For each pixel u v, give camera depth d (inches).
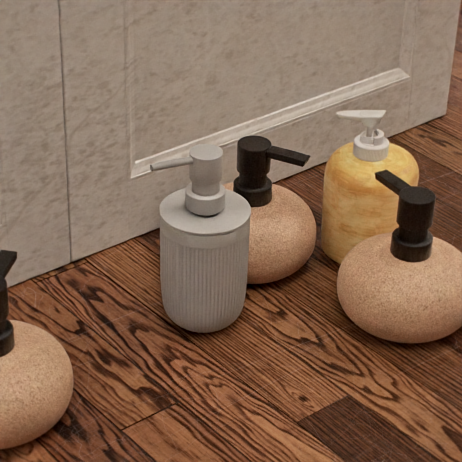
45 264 48.00
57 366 40.29
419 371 44.00
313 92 53.71
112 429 41.17
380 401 42.64
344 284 45.19
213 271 43.30
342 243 48.65
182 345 44.84
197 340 45.10
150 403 42.26
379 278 44.36
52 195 46.78
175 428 41.28
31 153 45.35
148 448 40.48
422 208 43.68
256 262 46.68
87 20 44.40
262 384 43.20
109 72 45.99
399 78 56.43
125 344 44.81
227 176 52.14
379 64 55.59
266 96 52.04
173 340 45.06
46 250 47.73
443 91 58.68
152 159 49.45
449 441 41.12
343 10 52.72
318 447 40.71
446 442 41.07
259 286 47.90
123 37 45.71
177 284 43.87
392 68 56.25
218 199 42.93
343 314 46.59
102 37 45.12
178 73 48.52
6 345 39.73
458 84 62.29
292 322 46.11
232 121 51.43
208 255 42.95
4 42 42.67
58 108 45.24
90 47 44.98
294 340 45.24
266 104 52.24
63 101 45.34
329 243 49.20
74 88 45.31
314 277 48.48
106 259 49.12
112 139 47.43
